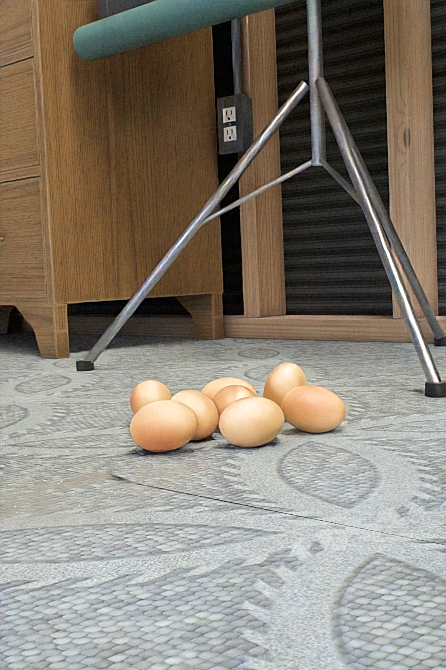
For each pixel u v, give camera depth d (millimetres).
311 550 505
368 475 677
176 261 1938
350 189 1282
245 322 2029
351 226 1926
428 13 1754
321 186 1972
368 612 412
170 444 774
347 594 435
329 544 514
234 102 1944
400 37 1706
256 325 2007
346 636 386
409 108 1714
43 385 1321
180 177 1942
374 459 730
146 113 1873
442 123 1767
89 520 586
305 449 782
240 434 781
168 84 1913
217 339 2029
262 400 796
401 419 909
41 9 1691
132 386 1265
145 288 1464
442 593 431
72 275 1750
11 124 1769
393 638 382
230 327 2061
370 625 397
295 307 2046
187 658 371
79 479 699
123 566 491
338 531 538
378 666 356
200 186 1984
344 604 423
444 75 1757
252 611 419
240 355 1645
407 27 1705
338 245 1952
